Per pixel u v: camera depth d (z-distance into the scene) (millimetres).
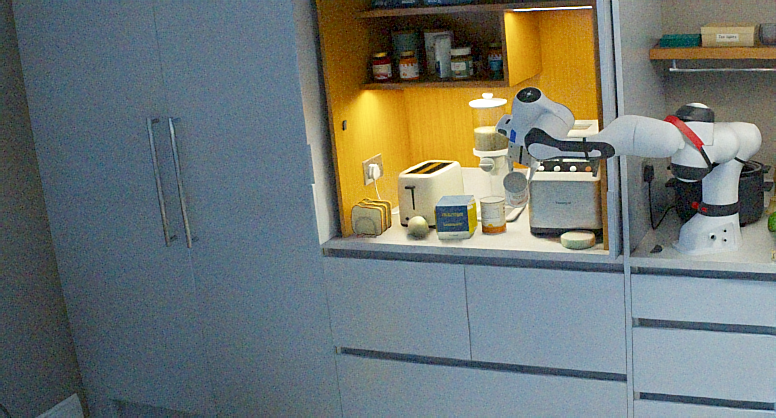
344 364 3704
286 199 3592
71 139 3939
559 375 3371
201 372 4014
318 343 3724
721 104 3461
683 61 3471
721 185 3048
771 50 3121
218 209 3731
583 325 3264
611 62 2956
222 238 3763
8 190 3947
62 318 4256
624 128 2740
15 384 4009
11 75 3928
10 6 3895
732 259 2998
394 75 3751
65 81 3865
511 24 3376
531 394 3419
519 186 3125
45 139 4030
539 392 3404
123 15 3653
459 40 3781
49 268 4177
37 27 3847
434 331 3502
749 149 3003
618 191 3078
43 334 4153
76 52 3799
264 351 3843
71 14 3755
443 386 3555
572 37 3600
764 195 3474
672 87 3515
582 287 3226
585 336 3272
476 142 3581
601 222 3302
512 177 3142
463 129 3883
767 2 3291
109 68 3752
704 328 3146
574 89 3656
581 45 3595
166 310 3992
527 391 3422
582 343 3284
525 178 3133
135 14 3628
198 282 3877
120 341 4157
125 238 3970
